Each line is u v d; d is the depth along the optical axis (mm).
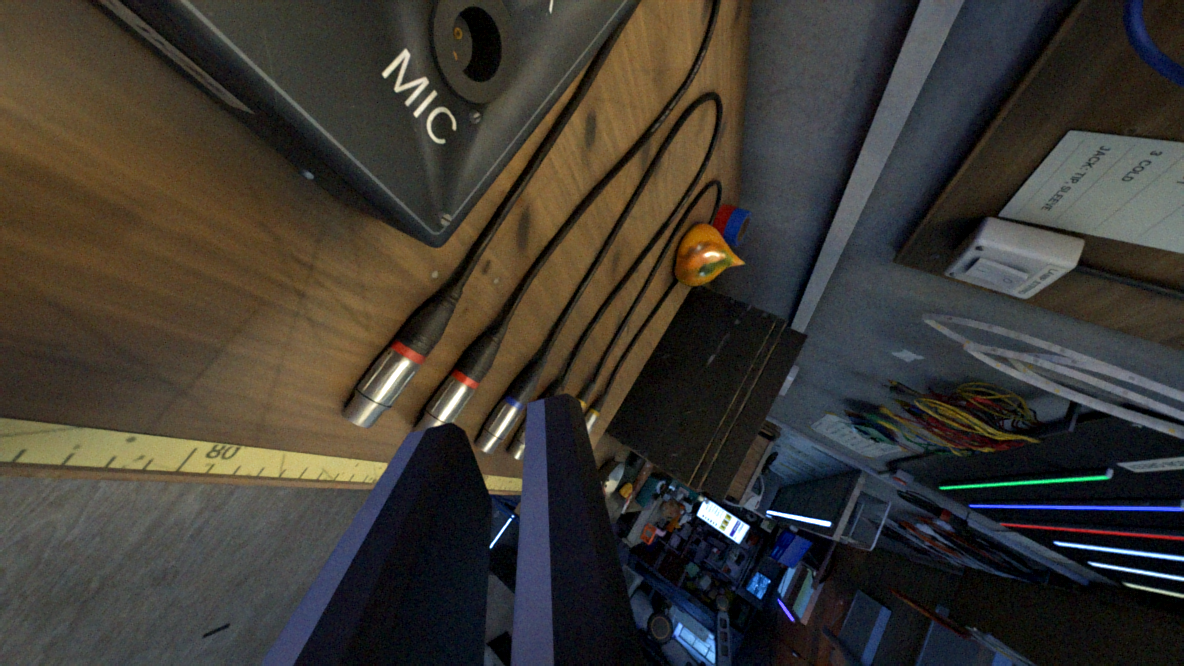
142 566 925
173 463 150
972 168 382
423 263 202
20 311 107
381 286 189
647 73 289
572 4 130
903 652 2492
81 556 825
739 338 631
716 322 652
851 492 1537
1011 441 668
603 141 281
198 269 133
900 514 1788
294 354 169
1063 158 334
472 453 69
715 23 326
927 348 690
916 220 486
